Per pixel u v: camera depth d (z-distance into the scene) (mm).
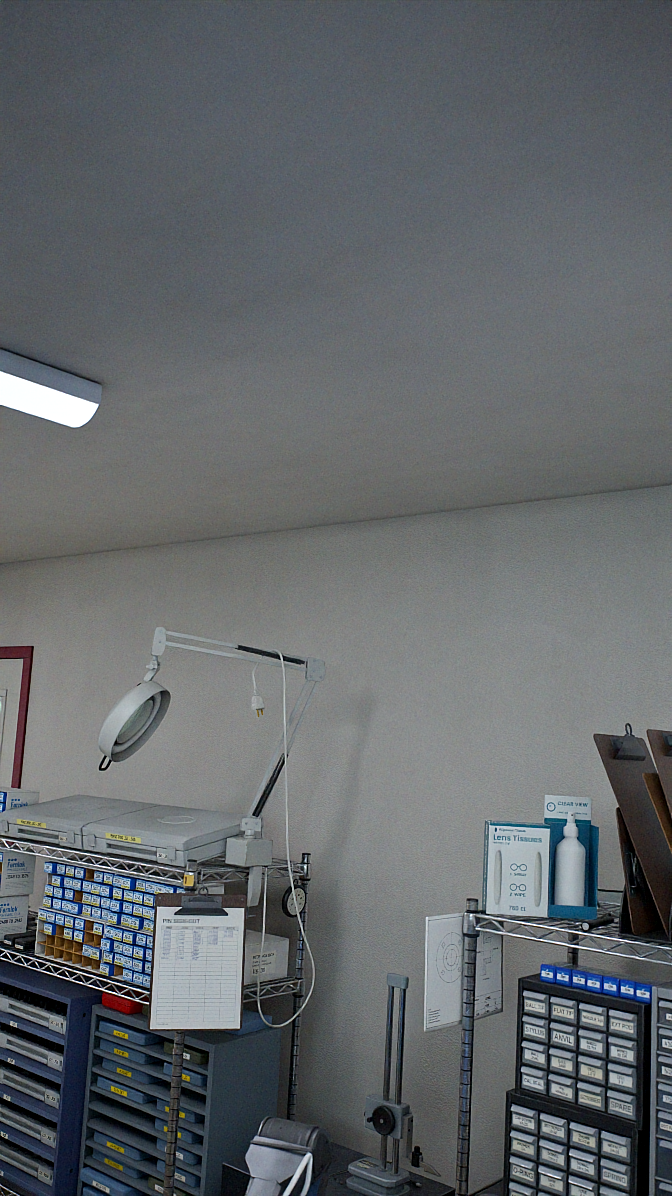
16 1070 3175
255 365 1973
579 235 1413
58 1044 3066
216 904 2643
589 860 2219
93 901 2945
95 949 2896
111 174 1326
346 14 1011
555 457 2467
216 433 2429
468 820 2896
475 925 2135
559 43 1035
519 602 2889
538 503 2894
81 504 3277
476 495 2875
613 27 1008
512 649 2882
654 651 2621
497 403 2110
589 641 2738
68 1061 2929
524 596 2881
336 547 3347
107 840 2931
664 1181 1848
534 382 1979
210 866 2820
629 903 1952
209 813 3051
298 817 3291
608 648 2701
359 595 3258
